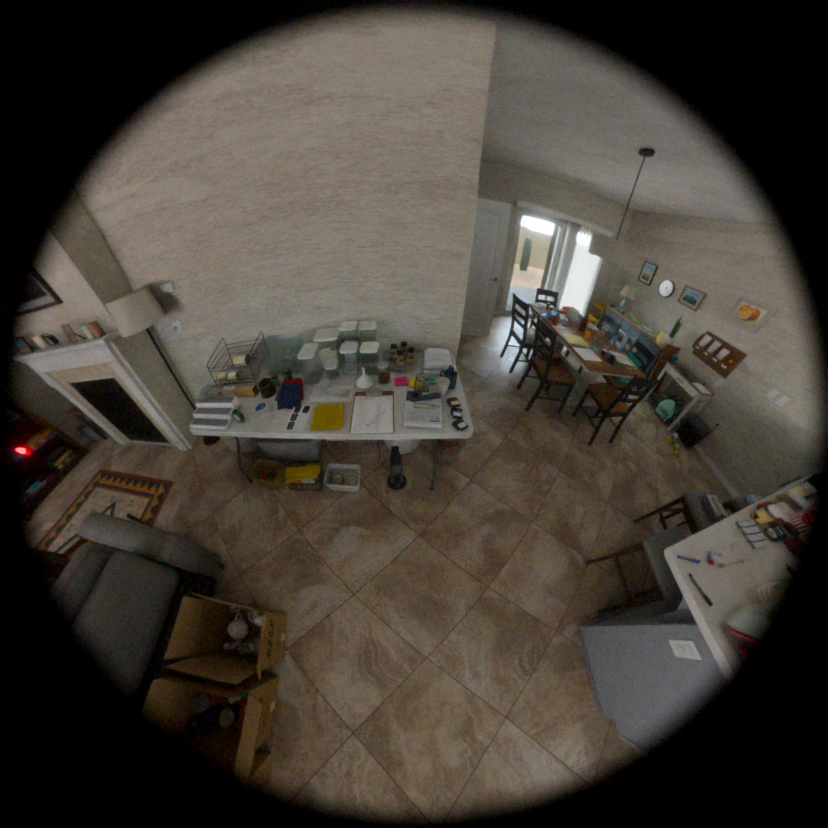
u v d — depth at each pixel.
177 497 1.497
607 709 0.628
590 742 0.564
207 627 0.770
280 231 1.080
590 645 0.886
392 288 1.456
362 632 1.076
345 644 1.007
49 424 1.209
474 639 1.058
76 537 0.995
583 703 0.702
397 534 1.582
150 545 0.742
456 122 0.721
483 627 1.112
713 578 0.486
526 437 2.238
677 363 2.320
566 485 1.857
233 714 0.583
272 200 0.931
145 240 0.866
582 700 0.714
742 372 1.497
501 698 0.783
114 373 1.135
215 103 0.519
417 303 1.542
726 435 1.695
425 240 1.235
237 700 0.663
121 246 0.838
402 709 0.755
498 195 2.685
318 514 1.636
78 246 0.651
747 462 1.439
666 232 2.098
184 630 0.645
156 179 0.667
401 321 1.632
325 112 0.647
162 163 0.626
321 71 0.517
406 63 0.524
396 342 1.749
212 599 0.781
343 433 1.243
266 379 1.363
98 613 0.403
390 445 1.956
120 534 0.729
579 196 2.513
